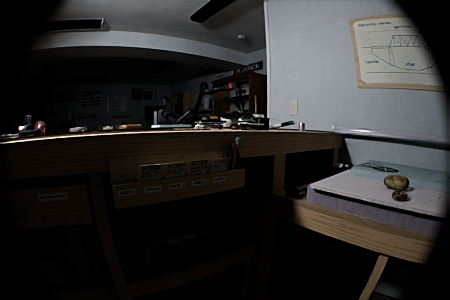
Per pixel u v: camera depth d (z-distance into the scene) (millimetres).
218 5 1588
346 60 1078
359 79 1025
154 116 3624
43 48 1408
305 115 1405
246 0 1571
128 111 5323
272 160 793
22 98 2783
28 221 304
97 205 445
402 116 830
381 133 908
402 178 495
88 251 526
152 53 2490
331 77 1194
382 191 522
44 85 3501
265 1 1530
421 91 695
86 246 523
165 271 658
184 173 532
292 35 1389
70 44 1639
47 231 635
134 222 924
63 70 2909
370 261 981
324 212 614
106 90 4835
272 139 765
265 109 2952
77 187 397
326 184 644
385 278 856
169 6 1633
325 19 1126
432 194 413
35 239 584
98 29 1799
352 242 522
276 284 1235
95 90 4637
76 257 483
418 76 688
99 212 449
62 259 540
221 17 1952
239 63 3152
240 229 1357
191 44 2620
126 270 621
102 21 1580
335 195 604
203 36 2497
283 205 758
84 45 1761
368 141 1035
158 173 487
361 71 1003
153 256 746
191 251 806
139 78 4721
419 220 355
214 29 2278
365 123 1041
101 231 453
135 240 851
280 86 1560
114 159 446
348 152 1156
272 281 1274
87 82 4293
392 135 850
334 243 1233
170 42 2434
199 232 903
